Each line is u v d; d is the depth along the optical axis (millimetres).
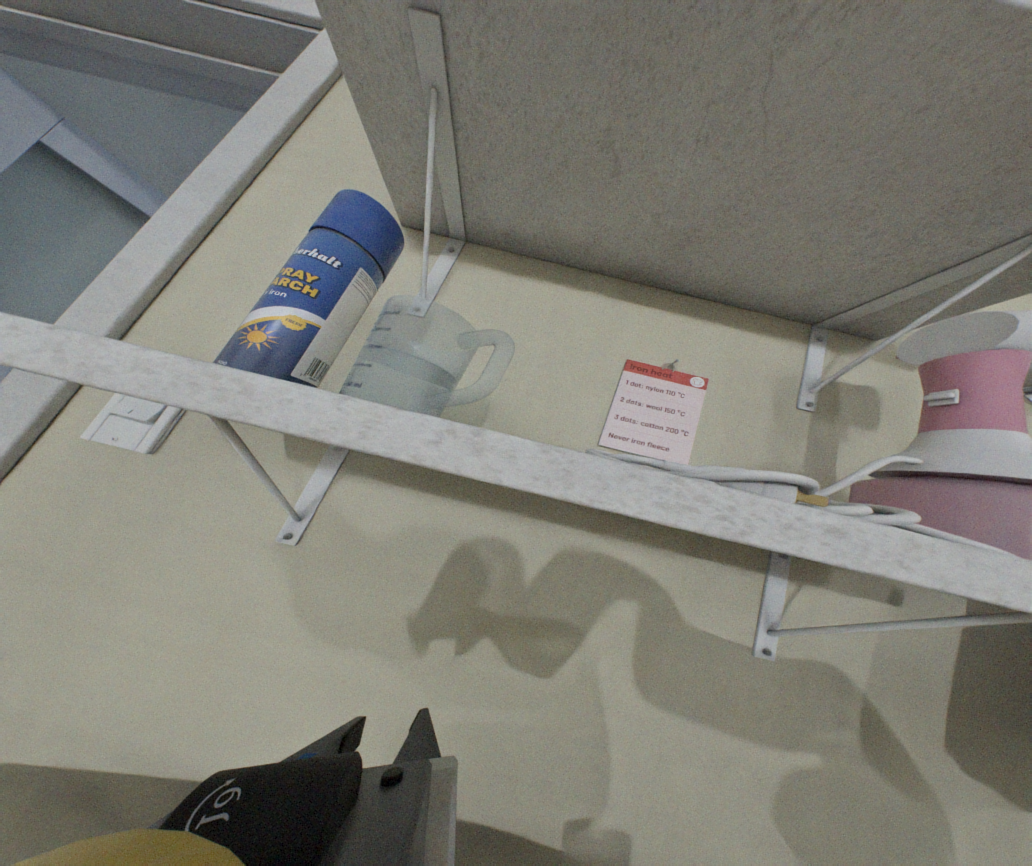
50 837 188
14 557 222
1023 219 177
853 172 175
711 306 308
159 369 61
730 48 139
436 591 233
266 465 247
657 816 208
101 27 419
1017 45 121
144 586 222
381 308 286
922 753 226
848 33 128
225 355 147
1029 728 234
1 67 514
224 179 296
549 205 244
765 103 155
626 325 297
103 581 222
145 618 218
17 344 61
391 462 253
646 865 202
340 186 316
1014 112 138
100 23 414
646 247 262
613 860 201
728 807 212
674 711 223
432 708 215
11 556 222
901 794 219
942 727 231
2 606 214
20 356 60
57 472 237
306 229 302
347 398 62
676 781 213
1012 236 187
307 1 362
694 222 229
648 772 214
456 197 256
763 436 278
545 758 212
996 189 167
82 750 199
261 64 417
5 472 232
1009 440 159
